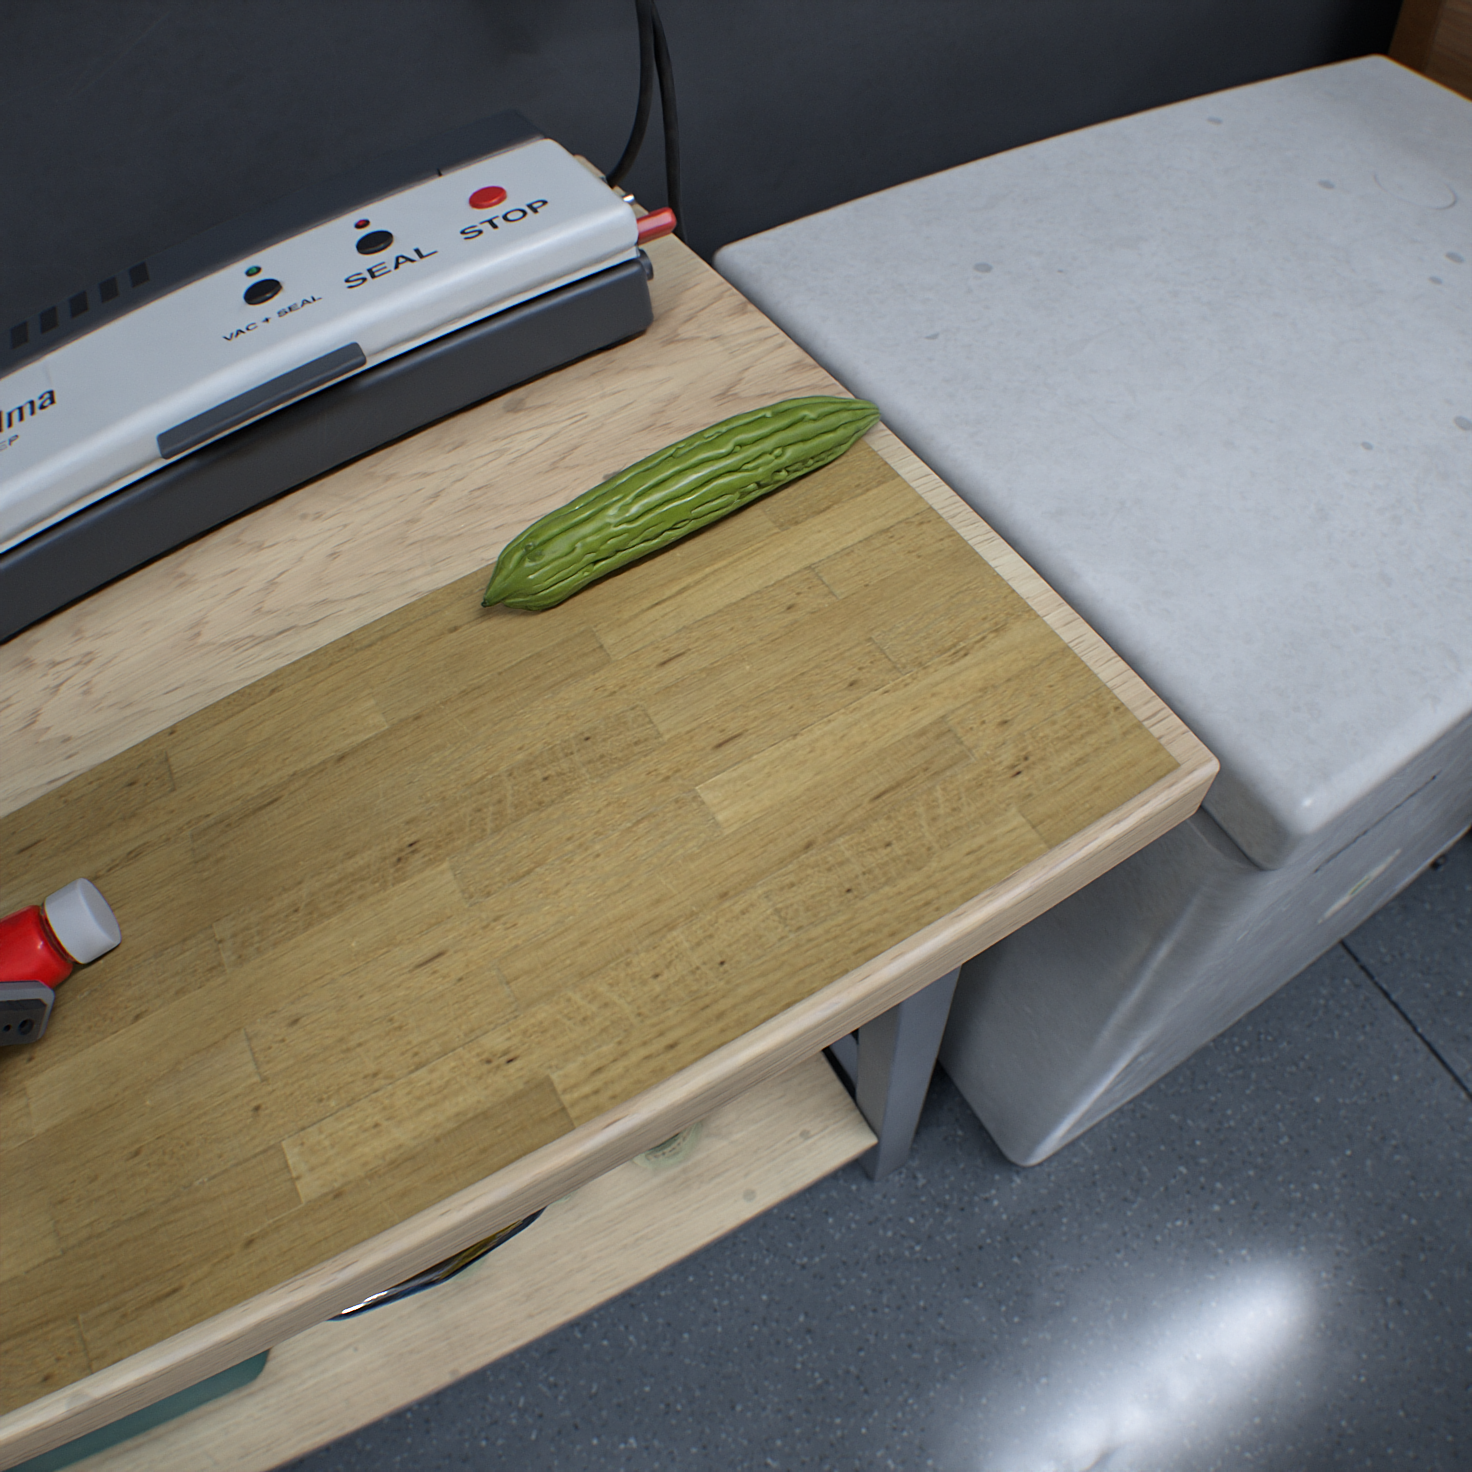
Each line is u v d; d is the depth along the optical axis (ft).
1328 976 3.946
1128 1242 3.491
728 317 1.758
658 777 1.256
